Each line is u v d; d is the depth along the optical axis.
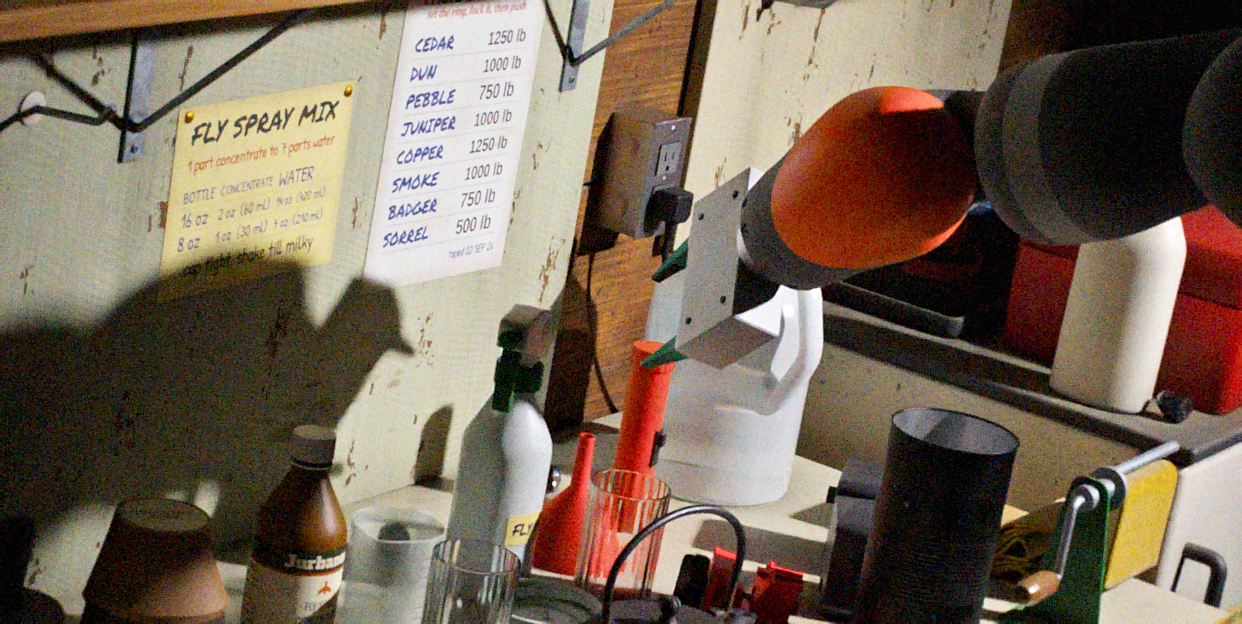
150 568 2.225
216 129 2.406
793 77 3.142
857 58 3.243
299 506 2.326
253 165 2.457
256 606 2.344
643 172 2.908
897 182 2.351
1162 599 2.828
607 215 2.936
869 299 3.151
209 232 2.436
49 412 2.341
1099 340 2.961
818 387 3.109
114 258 2.351
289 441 2.607
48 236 2.283
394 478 2.754
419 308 2.709
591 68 2.825
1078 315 2.970
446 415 2.794
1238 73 2.074
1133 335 2.949
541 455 2.534
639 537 2.280
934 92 2.465
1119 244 2.937
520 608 2.531
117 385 2.398
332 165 2.543
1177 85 2.212
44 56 2.223
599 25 2.815
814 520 2.872
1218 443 2.948
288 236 2.522
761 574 2.598
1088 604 2.693
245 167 2.450
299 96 2.480
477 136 2.704
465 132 2.687
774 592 2.591
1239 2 4.135
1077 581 2.696
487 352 2.820
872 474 2.752
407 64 2.588
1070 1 3.694
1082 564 2.691
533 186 2.803
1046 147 2.231
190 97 2.292
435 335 2.742
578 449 2.658
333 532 2.334
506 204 2.774
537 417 2.536
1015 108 2.258
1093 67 2.238
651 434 2.748
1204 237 3.023
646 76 2.949
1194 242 3.003
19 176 2.238
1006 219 2.290
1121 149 2.211
